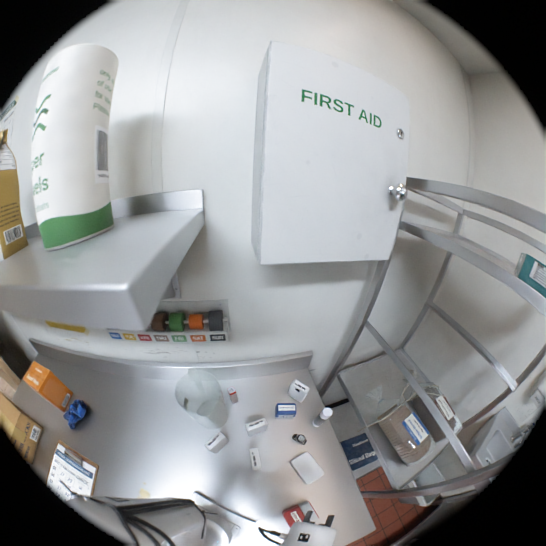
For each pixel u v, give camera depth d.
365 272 0.504
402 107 0.189
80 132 0.090
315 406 0.487
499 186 0.293
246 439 0.378
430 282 0.649
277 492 0.224
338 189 0.252
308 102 0.181
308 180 0.238
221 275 0.412
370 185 0.257
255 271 0.426
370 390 0.562
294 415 0.421
